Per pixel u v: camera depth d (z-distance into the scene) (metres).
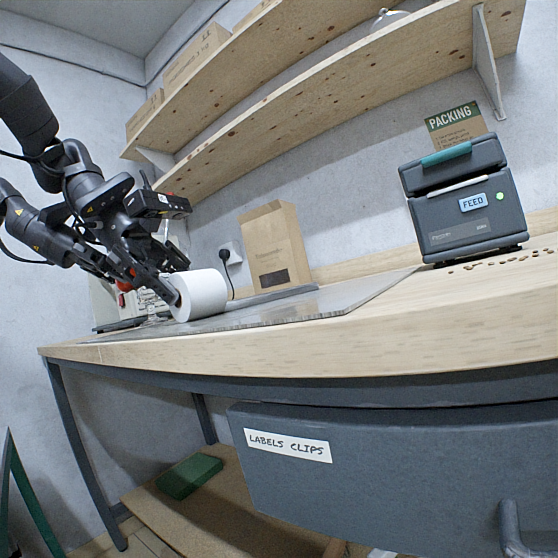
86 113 1.118
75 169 0.358
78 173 0.361
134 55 1.391
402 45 0.464
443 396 0.120
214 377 0.223
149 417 1.118
